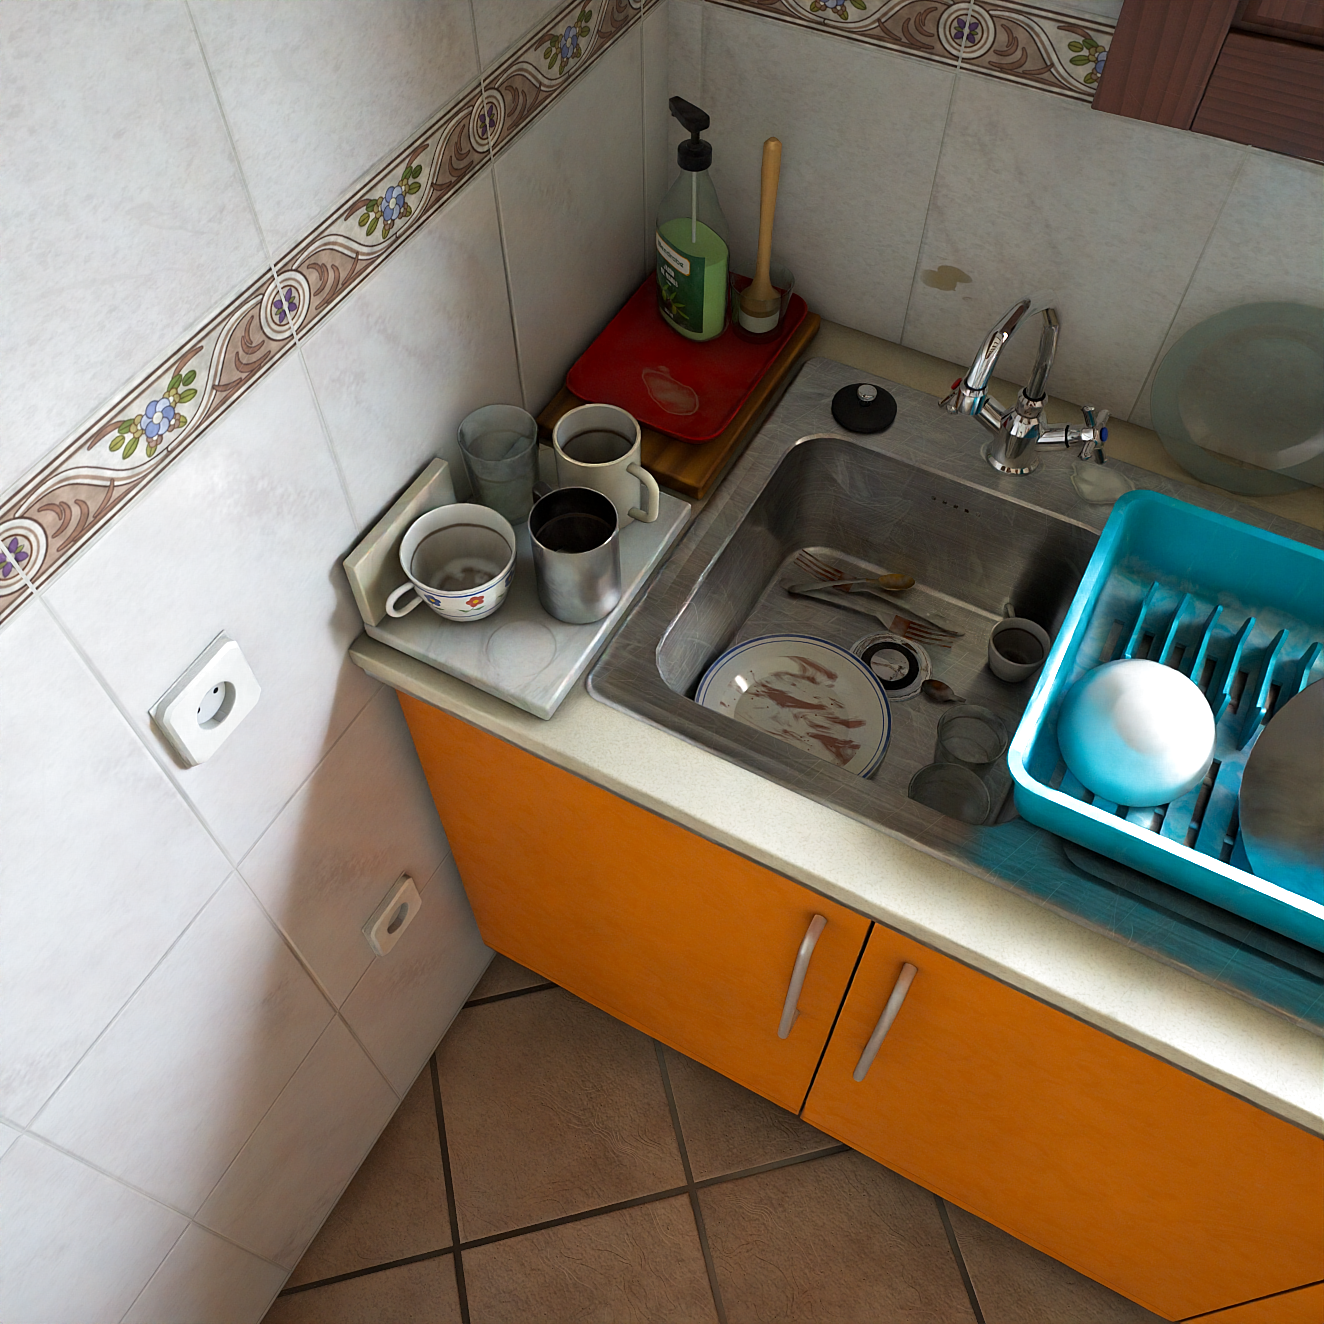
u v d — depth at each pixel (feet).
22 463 2.205
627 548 3.637
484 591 3.284
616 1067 5.729
